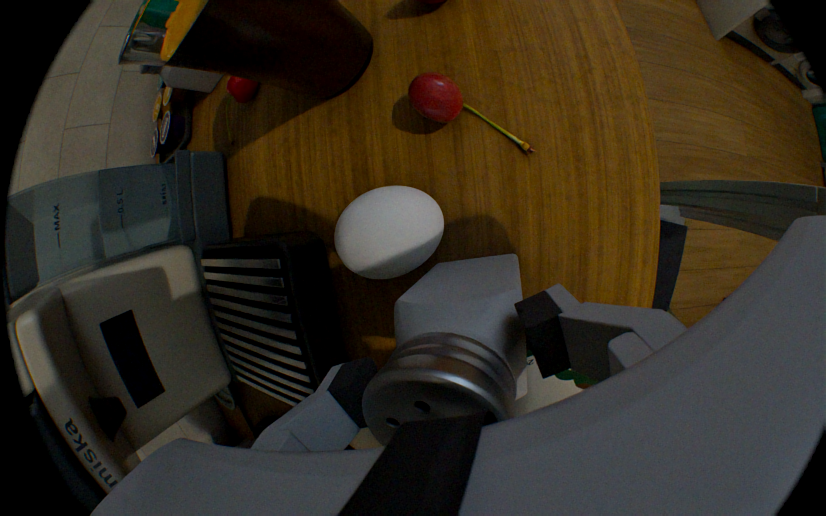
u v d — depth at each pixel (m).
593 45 0.090
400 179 0.141
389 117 0.134
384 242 0.106
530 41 0.101
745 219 0.313
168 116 0.166
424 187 0.139
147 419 0.089
